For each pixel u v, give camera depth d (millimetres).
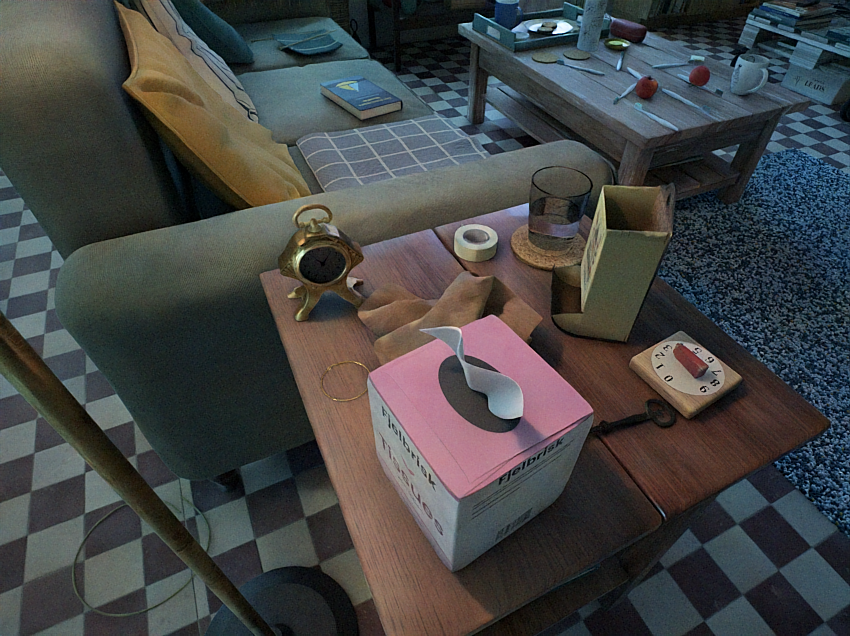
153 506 447
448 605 358
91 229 683
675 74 1746
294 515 1026
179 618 891
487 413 324
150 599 911
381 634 882
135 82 683
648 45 1966
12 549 965
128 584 927
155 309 637
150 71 738
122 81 735
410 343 475
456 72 2808
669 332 555
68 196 643
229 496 1050
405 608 356
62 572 938
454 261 633
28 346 306
